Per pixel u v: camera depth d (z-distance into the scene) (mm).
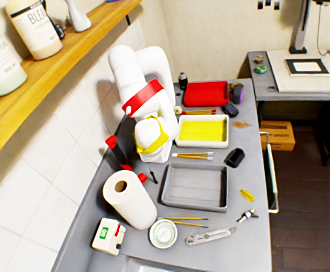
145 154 566
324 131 1770
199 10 1456
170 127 524
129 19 969
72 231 588
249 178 757
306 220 1360
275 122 1903
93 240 686
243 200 705
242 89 1010
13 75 312
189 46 1691
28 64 407
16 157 439
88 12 658
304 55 1381
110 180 606
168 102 530
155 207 751
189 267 595
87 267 646
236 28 1495
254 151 835
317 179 1545
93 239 686
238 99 1023
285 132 1797
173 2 1450
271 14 1357
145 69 609
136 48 1045
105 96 784
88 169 691
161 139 518
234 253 595
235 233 635
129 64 508
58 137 560
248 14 1398
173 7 1478
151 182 837
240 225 649
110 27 496
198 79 1918
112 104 833
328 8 1208
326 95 1095
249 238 615
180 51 1743
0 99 314
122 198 555
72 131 614
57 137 556
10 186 417
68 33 508
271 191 793
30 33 355
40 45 376
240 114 999
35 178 484
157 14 1368
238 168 797
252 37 1518
